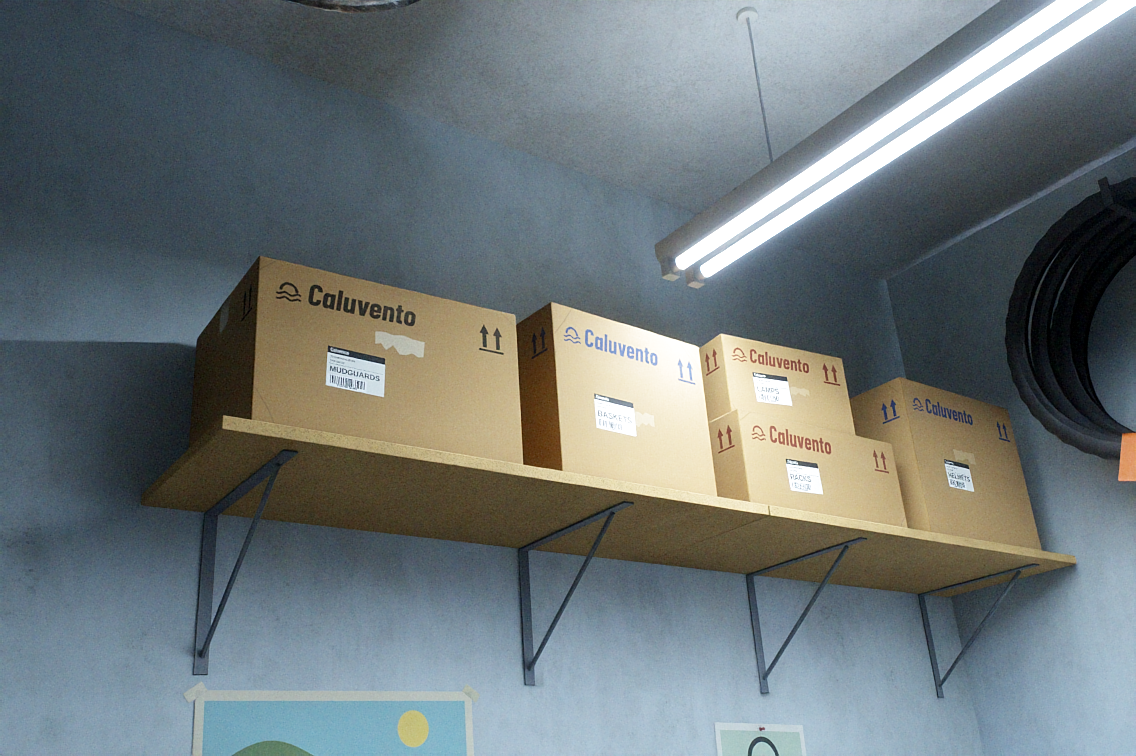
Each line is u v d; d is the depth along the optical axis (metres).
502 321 1.979
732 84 2.541
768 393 2.419
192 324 2.035
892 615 2.917
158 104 2.162
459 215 2.525
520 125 2.629
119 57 2.149
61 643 1.709
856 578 2.774
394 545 2.115
